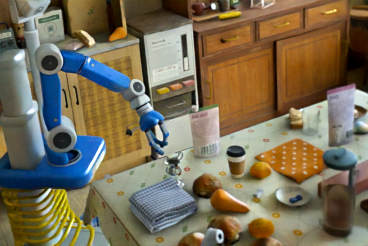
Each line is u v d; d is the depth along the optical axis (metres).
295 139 2.029
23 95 1.973
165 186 1.735
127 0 3.346
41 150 2.105
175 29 3.040
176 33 3.051
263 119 3.565
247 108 3.491
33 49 2.062
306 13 3.419
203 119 1.957
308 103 3.696
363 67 4.265
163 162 2.000
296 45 3.480
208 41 3.163
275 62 3.473
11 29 2.974
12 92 1.933
